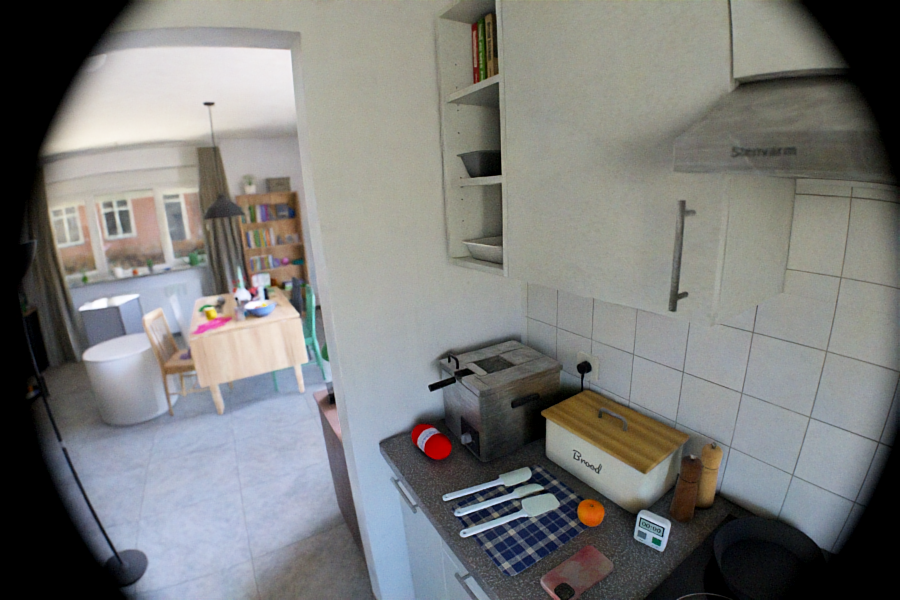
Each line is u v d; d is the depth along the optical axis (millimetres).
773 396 791
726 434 896
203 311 3484
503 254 986
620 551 808
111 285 4558
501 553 825
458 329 1357
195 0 764
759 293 671
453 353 1367
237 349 3021
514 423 1135
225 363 2990
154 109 3020
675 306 584
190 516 2035
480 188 1219
